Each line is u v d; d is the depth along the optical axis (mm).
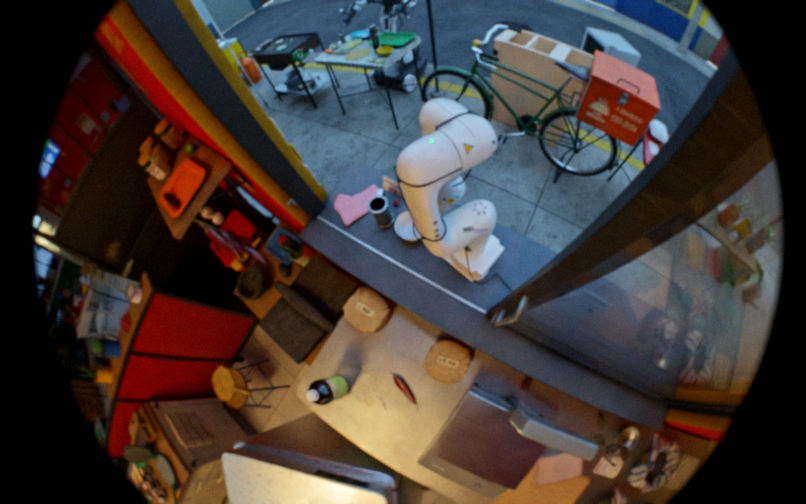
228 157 544
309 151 2530
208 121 427
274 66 2386
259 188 712
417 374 760
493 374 723
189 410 1089
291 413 1500
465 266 680
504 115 2232
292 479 567
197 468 716
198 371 1284
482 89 1745
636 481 374
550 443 304
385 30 2189
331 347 834
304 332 1029
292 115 2898
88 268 1493
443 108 391
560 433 309
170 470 594
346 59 1866
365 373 782
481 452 542
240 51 3261
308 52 2193
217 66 375
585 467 506
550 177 1988
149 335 881
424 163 350
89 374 505
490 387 707
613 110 1076
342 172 2324
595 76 986
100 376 567
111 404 598
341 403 745
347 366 799
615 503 351
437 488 575
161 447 681
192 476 678
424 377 753
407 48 1836
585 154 2036
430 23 1812
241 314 1532
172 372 1066
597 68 1008
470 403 612
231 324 1483
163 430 752
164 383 1007
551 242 1762
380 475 630
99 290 2432
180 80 321
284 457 669
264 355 1715
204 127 425
